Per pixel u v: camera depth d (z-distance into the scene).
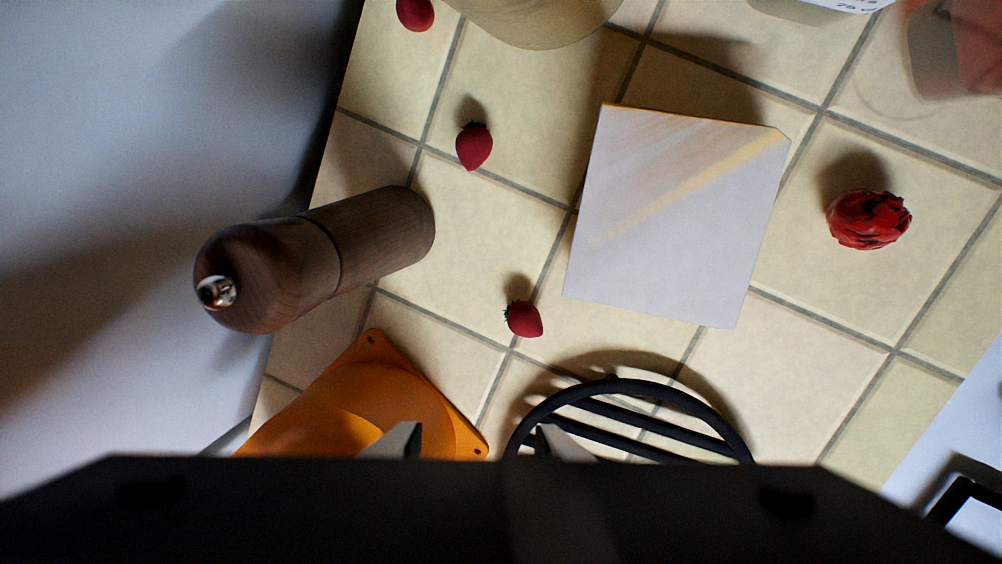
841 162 0.309
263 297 0.214
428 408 0.378
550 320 0.369
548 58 0.327
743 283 0.293
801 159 0.313
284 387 0.428
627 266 0.305
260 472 0.068
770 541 0.053
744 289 0.294
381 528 0.053
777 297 0.335
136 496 0.058
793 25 0.297
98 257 0.270
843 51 0.296
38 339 0.258
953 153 0.297
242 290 0.216
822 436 0.352
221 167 0.326
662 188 0.289
